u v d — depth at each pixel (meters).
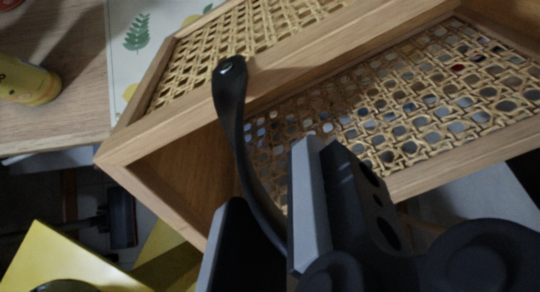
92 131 0.456
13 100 0.431
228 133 0.126
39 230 0.568
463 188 0.686
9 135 0.469
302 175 0.067
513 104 0.489
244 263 0.078
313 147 0.075
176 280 0.841
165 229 1.268
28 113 0.470
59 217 1.243
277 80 0.150
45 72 0.440
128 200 1.277
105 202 1.321
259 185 0.096
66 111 0.464
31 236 0.568
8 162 0.844
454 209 0.744
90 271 0.549
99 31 0.474
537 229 0.474
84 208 1.328
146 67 0.458
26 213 1.103
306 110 0.427
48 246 0.563
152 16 0.467
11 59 0.390
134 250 1.284
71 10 0.483
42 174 1.192
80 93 0.465
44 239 0.565
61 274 0.554
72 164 1.034
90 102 0.462
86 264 0.551
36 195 1.153
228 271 0.072
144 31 0.465
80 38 0.476
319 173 0.068
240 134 0.103
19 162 1.055
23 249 0.567
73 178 1.330
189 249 1.079
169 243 1.259
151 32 0.464
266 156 1.271
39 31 0.485
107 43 0.469
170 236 1.262
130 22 0.469
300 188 0.064
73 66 0.472
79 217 1.325
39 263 0.561
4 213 1.025
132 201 1.288
